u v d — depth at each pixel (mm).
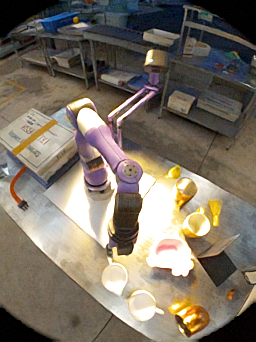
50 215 700
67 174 799
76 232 662
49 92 2801
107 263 599
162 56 502
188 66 1564
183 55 1623
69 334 1043
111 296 537
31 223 679
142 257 610
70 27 2190
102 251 623
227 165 1914
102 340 1030
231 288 536
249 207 714
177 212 708
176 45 1738
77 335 1043
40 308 1142
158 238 649
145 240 645
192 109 2136
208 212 706
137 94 646
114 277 568
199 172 1859
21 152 710
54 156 699
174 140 2133
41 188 773
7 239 1442
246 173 1850
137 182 278
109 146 308
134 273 580
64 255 612
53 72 3020
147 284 559
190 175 812
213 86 2933
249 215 692
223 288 539
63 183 771
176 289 547
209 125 1965
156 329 476
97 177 619
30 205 724
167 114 2427
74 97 2687
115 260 605
